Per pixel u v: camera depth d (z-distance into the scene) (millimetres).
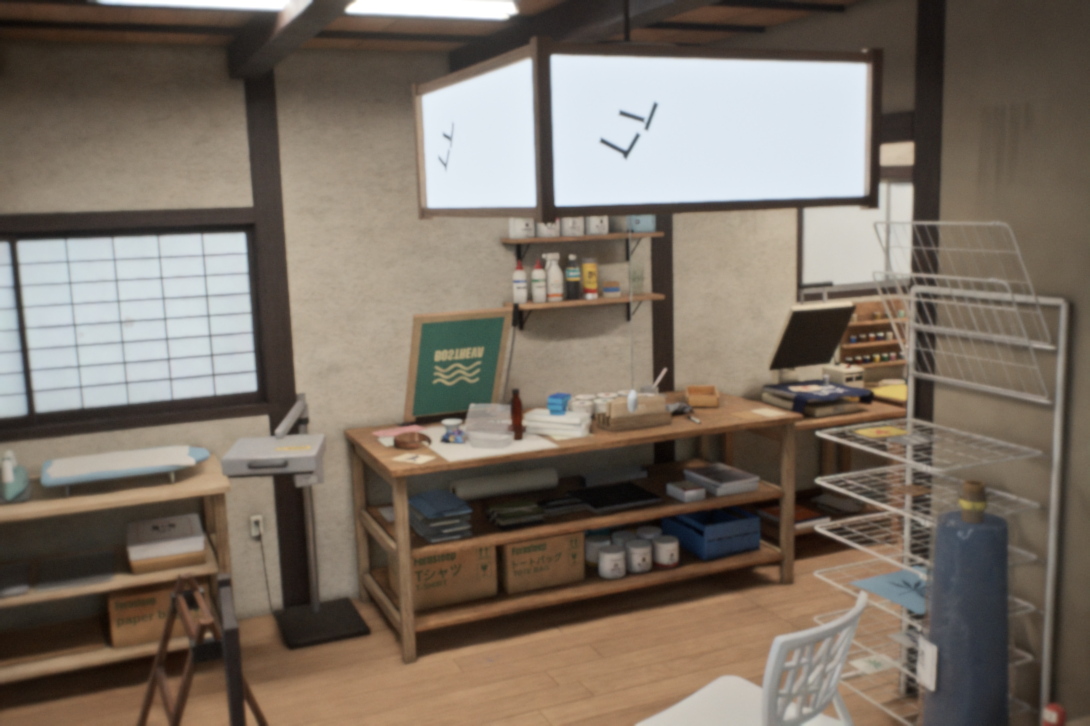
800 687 2361
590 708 3697
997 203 3178
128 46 4104
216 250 4421
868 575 4884
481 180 1298
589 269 4896
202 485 3942
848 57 1242
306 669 4076
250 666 4118
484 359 4611
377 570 4747
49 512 3695
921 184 3453
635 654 4121
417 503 4382
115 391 4337
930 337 3478
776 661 2294
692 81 1171
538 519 4373
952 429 3366
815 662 2352
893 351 5859
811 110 1241
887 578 3386
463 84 1326
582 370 5101
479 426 4512
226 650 2226
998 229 3184
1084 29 2852
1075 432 2996
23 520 4185
